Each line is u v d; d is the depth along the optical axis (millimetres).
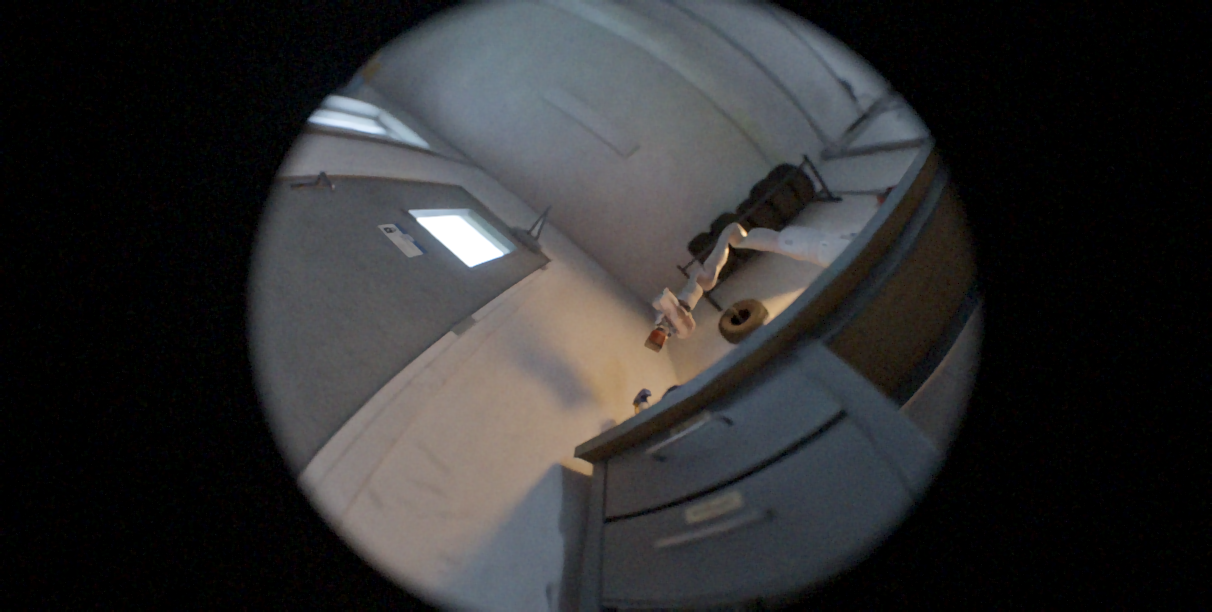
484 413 446
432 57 1228
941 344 320
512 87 1629
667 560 187
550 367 740
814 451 186
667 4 957
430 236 715
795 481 176
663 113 1804
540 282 1114
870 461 123
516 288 916
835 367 234
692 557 173
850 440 159
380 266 459
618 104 1772
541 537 294
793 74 1354
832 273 288
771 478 201
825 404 216
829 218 1294
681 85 1636
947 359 304
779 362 323
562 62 1513
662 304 766
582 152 2010
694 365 1509
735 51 1330
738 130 1826
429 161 1148
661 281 2587
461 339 531
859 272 275
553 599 182
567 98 1674
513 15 1069
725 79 1363
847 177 1318
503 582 174
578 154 2019
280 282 184
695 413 384
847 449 154
